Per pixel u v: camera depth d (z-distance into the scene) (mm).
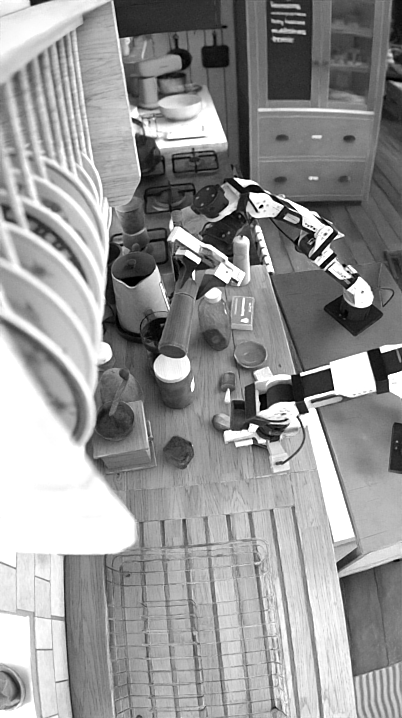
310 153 2671
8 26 115
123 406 941
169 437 1042
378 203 3121
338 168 2775
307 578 815
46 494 242
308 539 867
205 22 737
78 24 424
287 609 783
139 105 2397
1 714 495
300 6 1768
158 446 1029
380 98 2286
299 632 742
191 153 1948
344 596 1529
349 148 2633
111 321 1280
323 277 1420
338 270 1072
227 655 724
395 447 1017
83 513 276
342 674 670
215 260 849
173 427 1058
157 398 1110
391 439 1049
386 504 949
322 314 1321
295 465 976
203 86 2640
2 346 153
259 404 839
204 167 1864
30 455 196
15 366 163
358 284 1159
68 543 353
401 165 3549
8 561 611
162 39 2325
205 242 844
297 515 904
